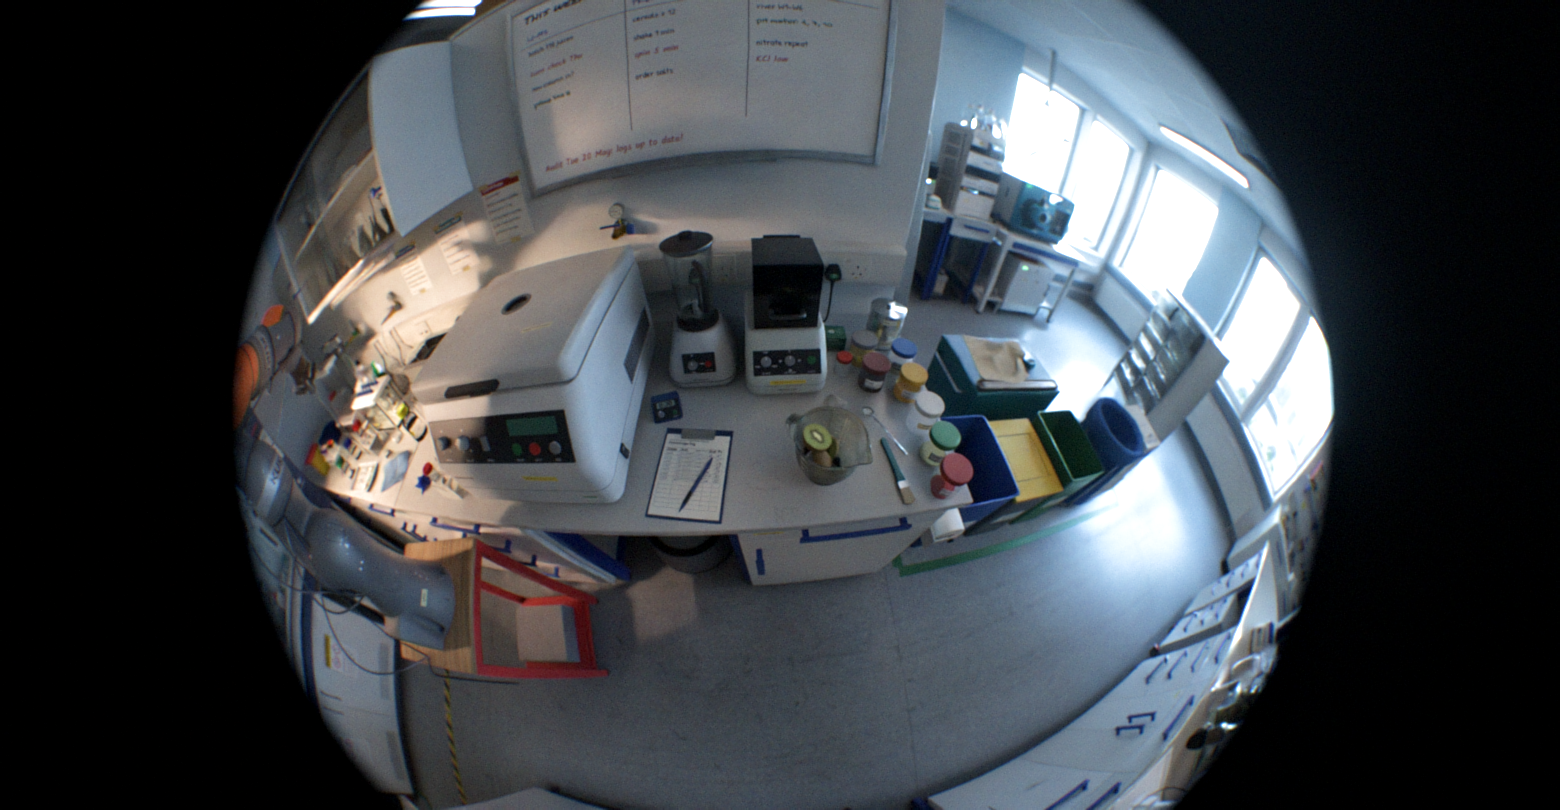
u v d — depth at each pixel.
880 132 0.602
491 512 0.591
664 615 1.249
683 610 1.271
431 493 0.589
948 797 0.588
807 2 0.321
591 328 0.511
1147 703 0.398
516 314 0.512
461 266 0.686
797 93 0.525
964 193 2.001
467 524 0.675
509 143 0.465
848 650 1.184
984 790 0.539
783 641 1.210
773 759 0.873
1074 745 0.511
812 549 0.883
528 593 1.210
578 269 0.614
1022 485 1.120
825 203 0.777
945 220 2.191
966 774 0.737
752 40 0.405
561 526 0.596
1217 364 0.919
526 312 0.513
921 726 0.938
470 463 0.473
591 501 0.599
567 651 0.904
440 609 0.429
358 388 0.592
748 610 1.290
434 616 0.404
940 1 0.272
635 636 1.174
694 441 0.741
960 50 1.336
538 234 0.706
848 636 1.223
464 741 0.559
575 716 0.883
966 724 0.910
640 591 1.305
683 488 0.668
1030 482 1.128
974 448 1.335
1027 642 1.116
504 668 0.503
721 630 1.229
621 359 0.652
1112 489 1.619
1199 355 1.019
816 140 0.627
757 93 0.520
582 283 0.569
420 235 0.533
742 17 0.350
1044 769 0.477
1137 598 1.103
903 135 0.616
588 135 0.524
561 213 0.679
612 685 1.016
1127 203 2.133
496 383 0.421
